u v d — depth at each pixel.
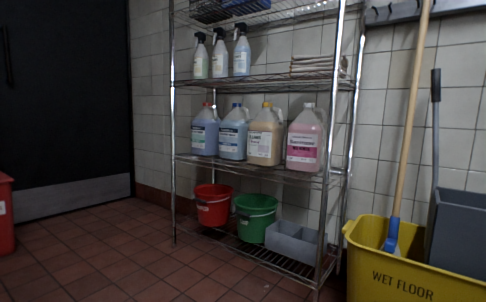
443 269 0.740
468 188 0.960
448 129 0.975
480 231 0.682
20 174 1.668
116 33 2.055
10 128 1.600
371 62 1.103
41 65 1.688
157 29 1.911
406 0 1.007
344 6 0.816
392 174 1.103
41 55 1.682
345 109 1.187
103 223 1.776
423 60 0.997
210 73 1.651
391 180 1.108
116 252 1.417
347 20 1.143
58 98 1.788
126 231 1.670
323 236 0.943
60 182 1.860
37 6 1.635
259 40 1.413
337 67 0.844
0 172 1.441
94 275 1.212
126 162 2.260
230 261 1.372
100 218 1.856
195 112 1.771
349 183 1.192
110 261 1.330
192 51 1.724
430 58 0.983
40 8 1.648
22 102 1.632
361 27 1.086
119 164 2.209
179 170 1.941
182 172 1.923
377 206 1.152
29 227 1.674
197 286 1.163
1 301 1.028
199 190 1.536
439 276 0.707
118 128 2.164
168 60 1.877
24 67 1.619
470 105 0.931
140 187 2.287
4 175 1.381
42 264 1.282
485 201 0.836
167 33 1.851
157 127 2.044
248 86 1.489
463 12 0.915
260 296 1.114
